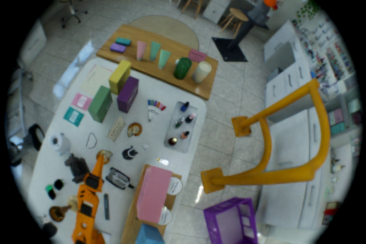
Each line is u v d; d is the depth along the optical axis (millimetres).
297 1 1606
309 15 1546
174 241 1184
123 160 635
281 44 1905
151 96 767
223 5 1972
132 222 484
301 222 850
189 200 1367
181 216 1293
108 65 750
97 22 1700
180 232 1233
